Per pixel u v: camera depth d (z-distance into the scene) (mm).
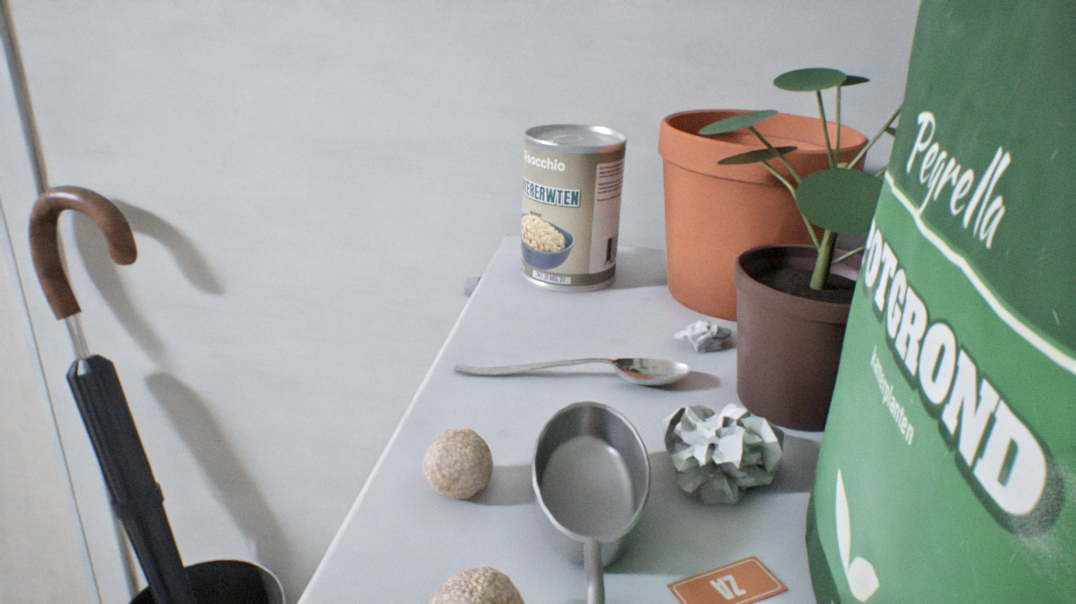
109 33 702
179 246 780
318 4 666
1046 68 161
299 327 799
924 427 208
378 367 805
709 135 602
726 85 647
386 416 828
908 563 206
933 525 193
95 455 813
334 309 785
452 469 341
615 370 457
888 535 228
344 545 327
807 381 404
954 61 220
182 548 949
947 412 194
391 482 366
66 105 736
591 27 643
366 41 673
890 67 624
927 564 194
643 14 634
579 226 559
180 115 724
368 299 775
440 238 737
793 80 355
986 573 169
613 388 455
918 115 239
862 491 257
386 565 317
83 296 820
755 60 636
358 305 779
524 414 425
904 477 219
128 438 813
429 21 659
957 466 184
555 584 312
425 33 663
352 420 837
